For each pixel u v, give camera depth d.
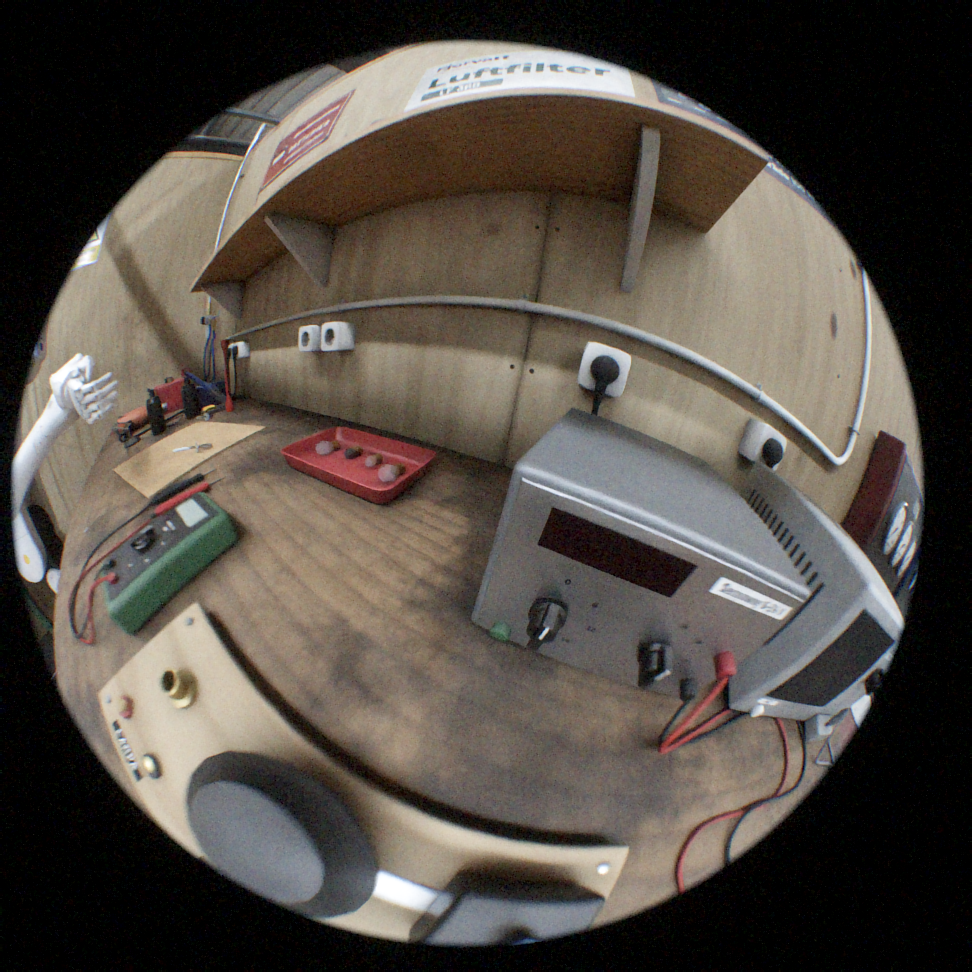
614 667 0.126
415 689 0.132
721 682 0.070
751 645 0.070
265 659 0.117
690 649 0.094
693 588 0.084
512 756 0.097
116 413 0.385
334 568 0.205
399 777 0.079
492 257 0.291
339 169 0.128
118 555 0.078
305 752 0.068
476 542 0.267
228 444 0.367
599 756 0.091
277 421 0.511
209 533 0.157
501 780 0.083
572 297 0.282
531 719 0.120
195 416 0.512
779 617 0.057
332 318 0.451
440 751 0.098
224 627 0.122
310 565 0.200
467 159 0.139
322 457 0.371
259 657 0.117
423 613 0.185
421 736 0.105
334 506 0.279
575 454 0.131
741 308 0.159
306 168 0.102
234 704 0.072
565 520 0.105
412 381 0.450
